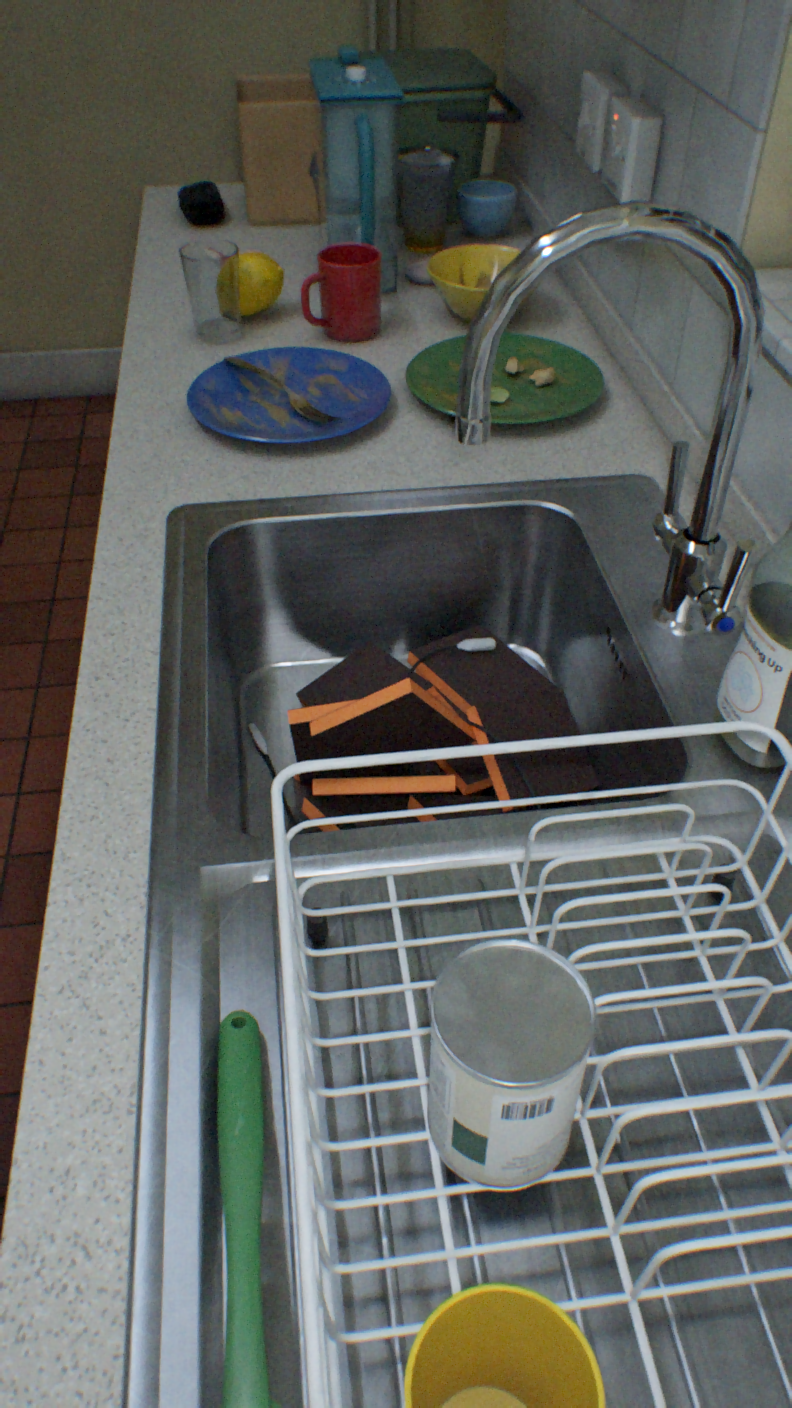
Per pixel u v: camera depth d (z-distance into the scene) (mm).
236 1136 552
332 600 1089
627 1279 504
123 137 2717
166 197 1736
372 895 698
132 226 2866
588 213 664
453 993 493
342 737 888
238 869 706
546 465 1103
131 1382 484
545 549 1073
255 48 2623
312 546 1046
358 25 2619
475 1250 510
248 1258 496
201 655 869
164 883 694
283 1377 493
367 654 1087
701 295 1042
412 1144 574
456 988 495
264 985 647
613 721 947
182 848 718
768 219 952
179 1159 561
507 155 1758
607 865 716
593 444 1136
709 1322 511
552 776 957
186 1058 604
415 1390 397
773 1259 532
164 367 1270
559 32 1421
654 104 1118
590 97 1217
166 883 695
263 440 1100
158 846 717
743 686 755
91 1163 562
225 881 701
